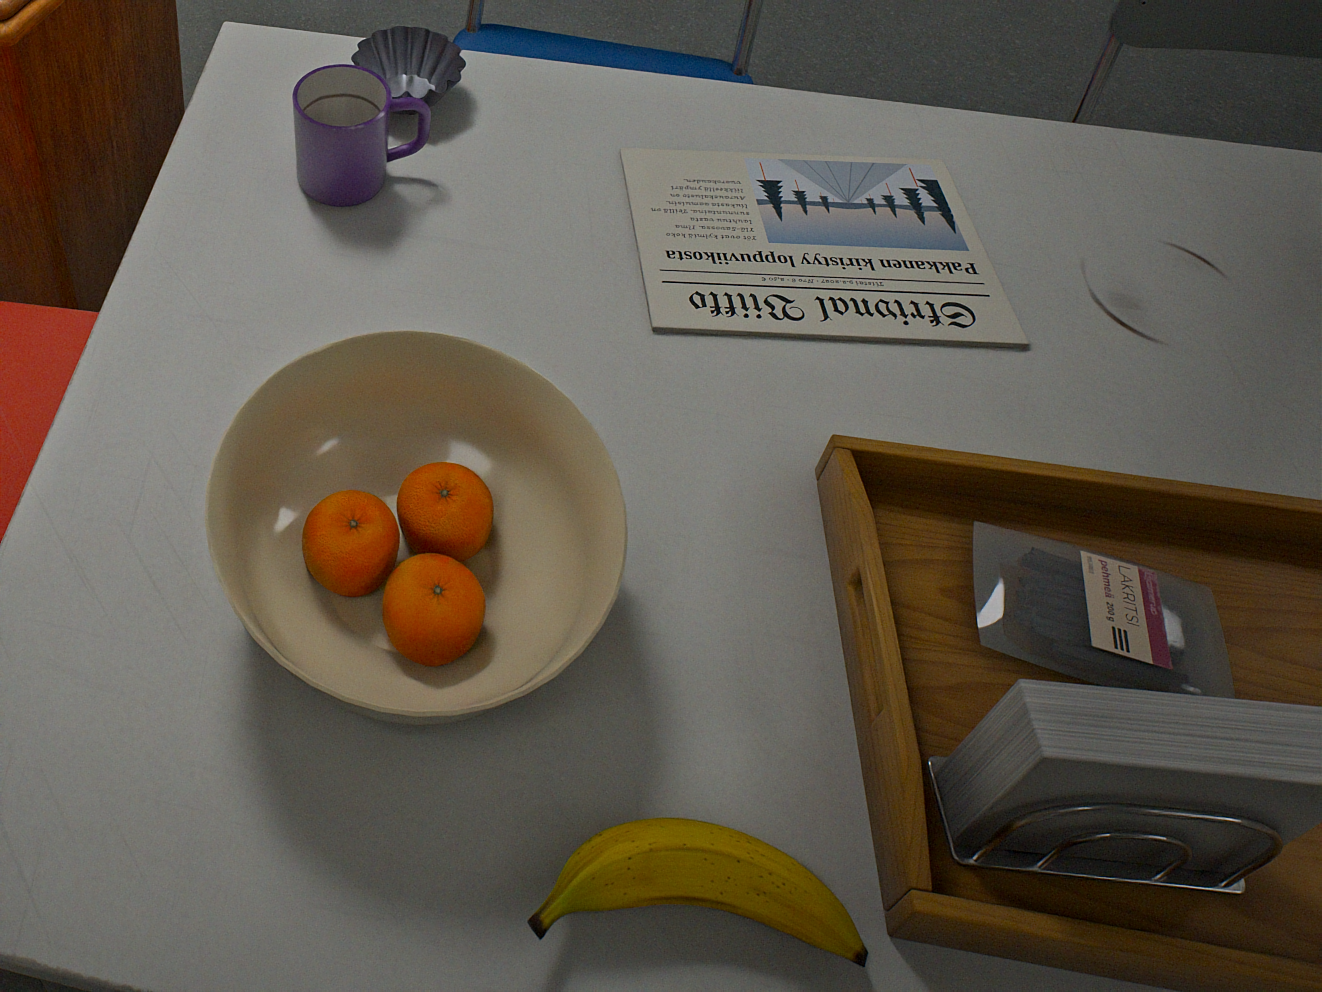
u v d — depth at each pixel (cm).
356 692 69.3
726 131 108.5
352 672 70.9
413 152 103.2
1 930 63.2
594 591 69.6
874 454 79.0
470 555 76.0
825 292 93.8
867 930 62.8
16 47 122.2
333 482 80.6
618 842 62.9
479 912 63.6
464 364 80.3
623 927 63.0
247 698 71.9
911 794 62.4
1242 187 102.6
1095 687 58.6
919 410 86.4
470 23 165.5
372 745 69.9
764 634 74.5
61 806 67.7
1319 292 94.0
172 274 96.7
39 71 127.2
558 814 67.1
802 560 78.0
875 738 66.9
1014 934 59.2
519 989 61.1
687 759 69.1
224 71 115.6
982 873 63.9
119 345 91.5
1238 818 57.5
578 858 62.8
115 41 139.3
